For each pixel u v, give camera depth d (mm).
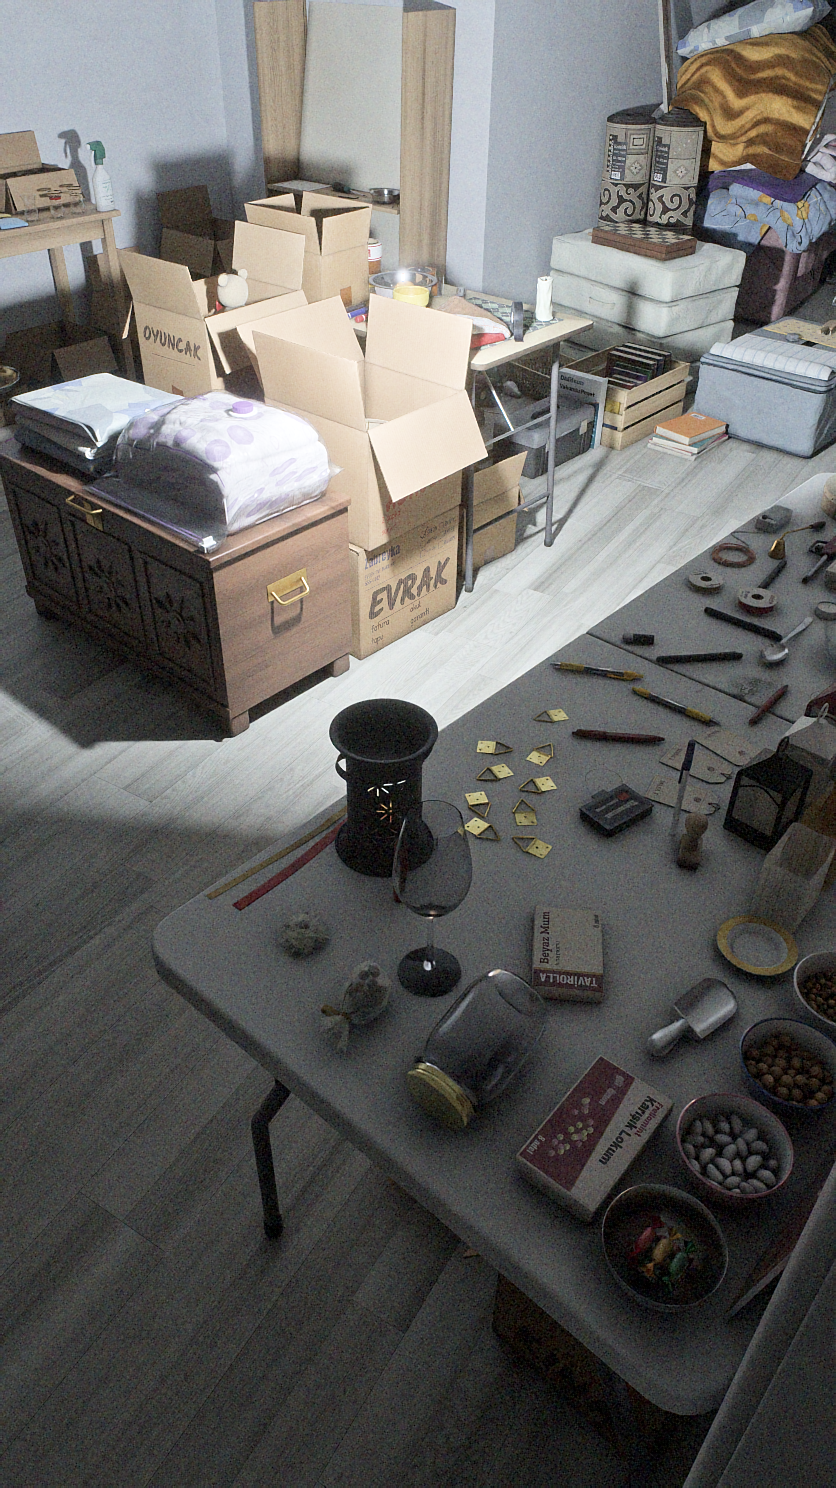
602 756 1473
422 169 4147
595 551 3530
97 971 2106
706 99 4816
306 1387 1511
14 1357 1540
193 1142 1813
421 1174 979
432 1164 987
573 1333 900
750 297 5420
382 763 1173
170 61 4665
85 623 2964
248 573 2494
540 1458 1443
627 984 1156
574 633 3121
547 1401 1499
